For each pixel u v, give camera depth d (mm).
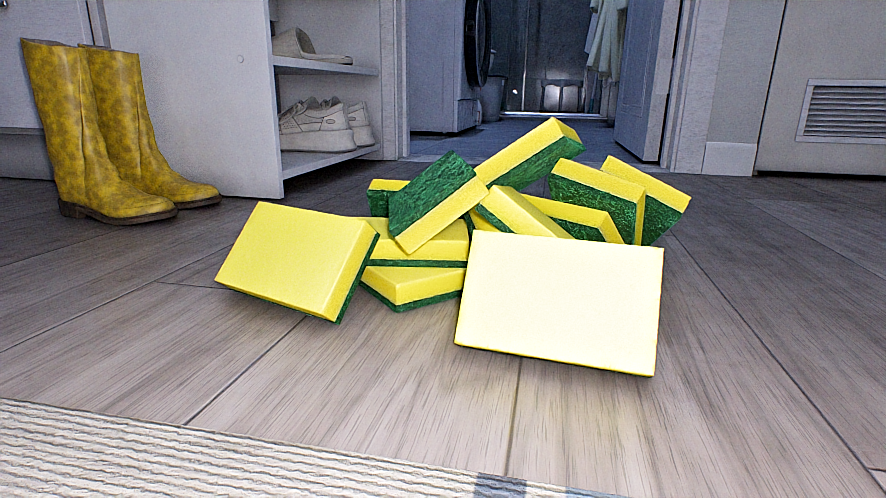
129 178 839
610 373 362
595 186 479
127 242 649
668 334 423
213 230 710
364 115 1308
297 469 260
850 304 491
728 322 447
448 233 508
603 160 1527
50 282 513
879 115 1183
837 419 315
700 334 424
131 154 828
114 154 829
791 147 1240
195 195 822
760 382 354
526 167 461
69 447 273
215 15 825
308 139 1183
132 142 821
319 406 319
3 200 872
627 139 1749
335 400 326
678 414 317
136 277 530
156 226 725
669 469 270
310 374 355
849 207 926
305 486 249
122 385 338
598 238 487
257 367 363
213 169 909
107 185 736
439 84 2203
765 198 995
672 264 598
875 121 1196
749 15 1179
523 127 2926
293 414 311
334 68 1085
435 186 455
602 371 365
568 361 348
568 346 350
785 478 265
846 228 776
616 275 356
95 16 871
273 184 893
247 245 480
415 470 261
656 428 303
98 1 867
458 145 1887
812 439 296
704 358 385
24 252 604
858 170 1224
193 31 841
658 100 1389
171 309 455
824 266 600
